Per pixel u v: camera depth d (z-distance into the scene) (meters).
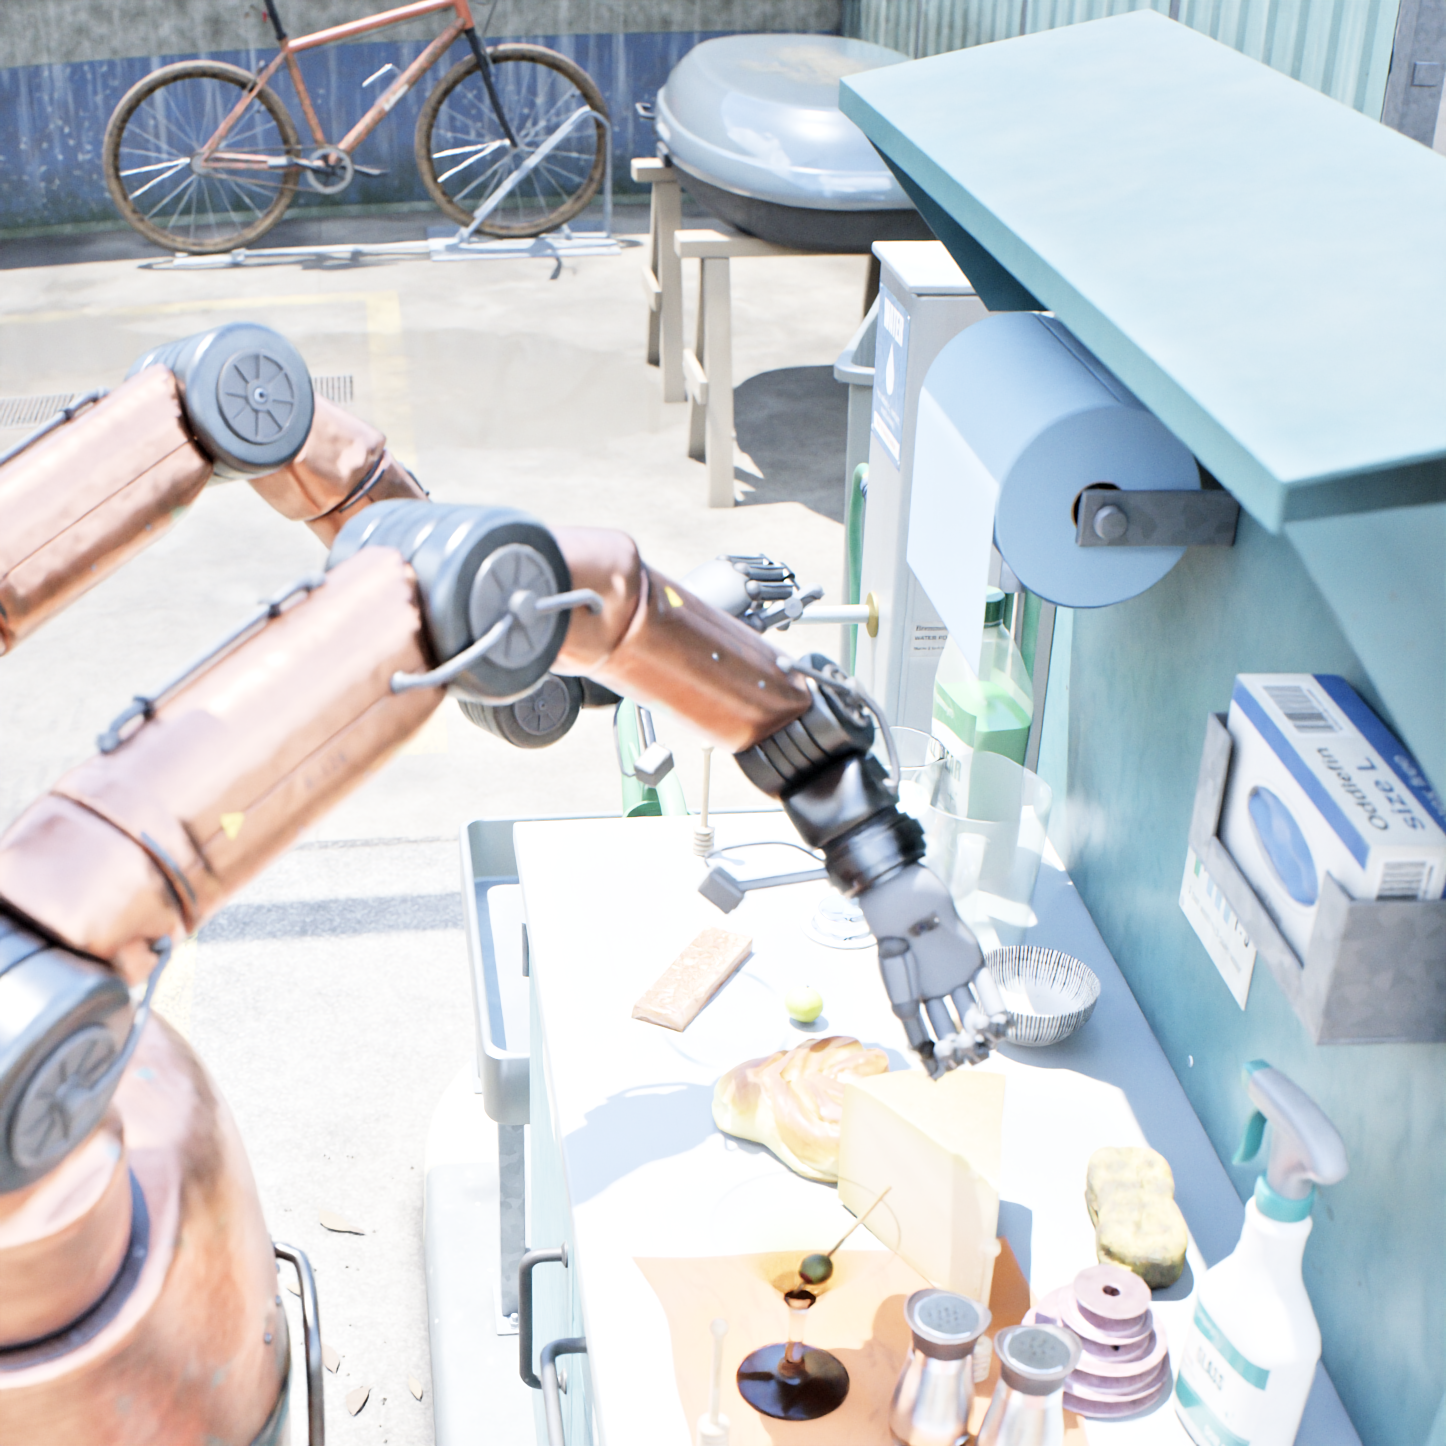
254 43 7.286
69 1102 0.915
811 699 1.221
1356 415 0.900
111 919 0.916
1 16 7.189
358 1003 3.496
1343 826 1.155
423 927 3.668
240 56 7.313
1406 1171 1.264
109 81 7.352
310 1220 3.075
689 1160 1.607
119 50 7.284
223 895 0.970
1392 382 0.918
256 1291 1.176
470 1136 2.958
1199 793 1.347
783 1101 1.586
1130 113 1.339
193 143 7.506
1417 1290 1.257
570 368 6.061
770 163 4.657
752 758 1.249
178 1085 1.155
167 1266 1.077
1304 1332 1.265
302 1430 2.751
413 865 3.832
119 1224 1.034
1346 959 1.157
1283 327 0.995
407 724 1.011
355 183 7.619
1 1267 0.977
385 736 1.004
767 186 4.665
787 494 5.208
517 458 5.465
